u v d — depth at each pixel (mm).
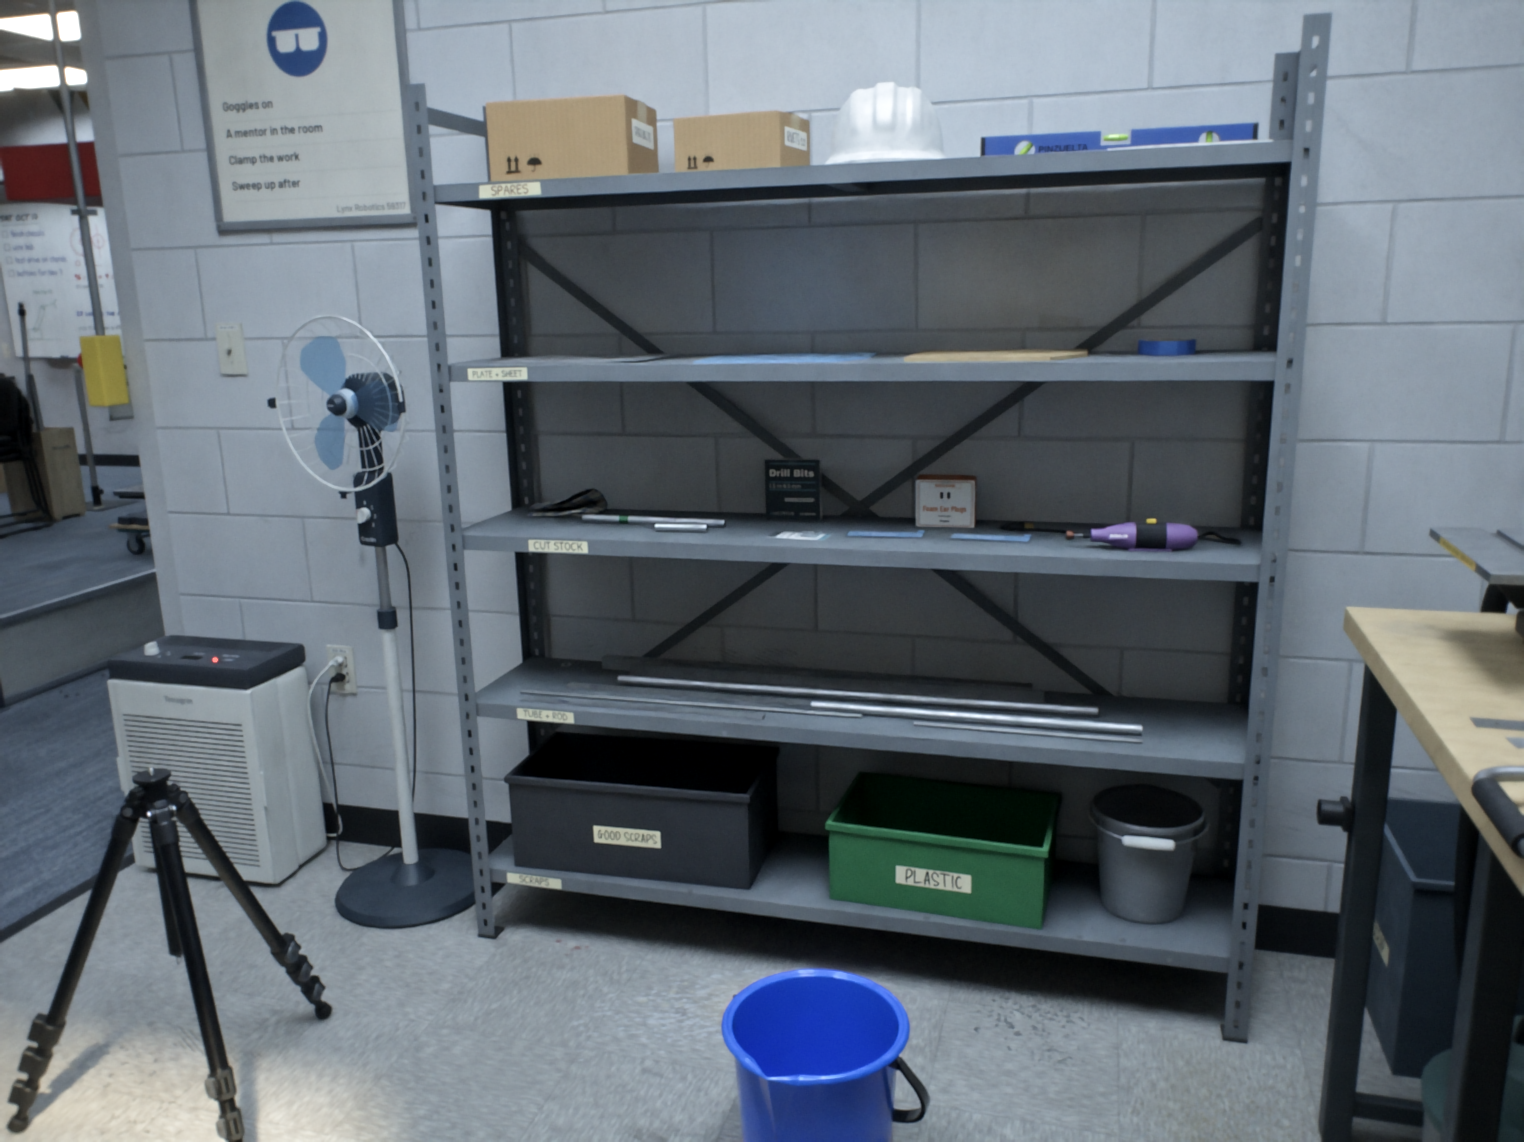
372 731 2861
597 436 2525
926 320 2284
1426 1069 1591
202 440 2801
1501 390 2048
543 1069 2073
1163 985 2277
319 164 2549
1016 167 1874
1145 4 2060
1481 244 2006
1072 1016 2187
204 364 2751
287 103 2536
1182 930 2165
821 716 2254
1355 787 1714
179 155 2643
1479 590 2129
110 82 2648
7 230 9635
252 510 2808
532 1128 1927
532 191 2099
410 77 2454
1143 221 2140
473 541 2295
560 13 2340
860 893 2281
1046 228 2187
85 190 2736
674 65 2303
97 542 6750
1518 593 1509
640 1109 1966
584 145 2113
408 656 2784
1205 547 2038
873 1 2178
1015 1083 2008
